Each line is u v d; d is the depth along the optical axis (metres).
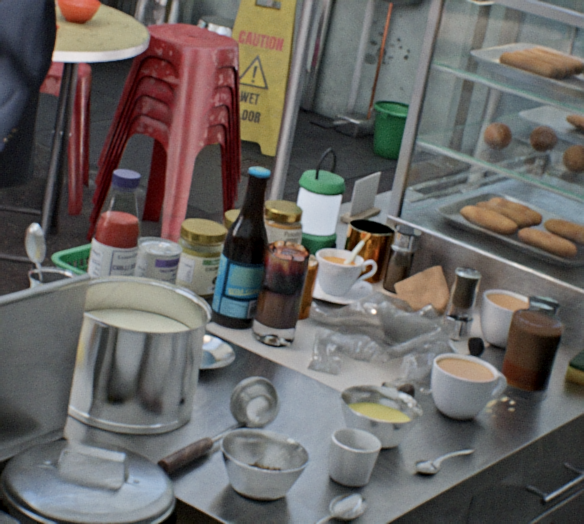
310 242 3.031
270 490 2.157
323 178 3.017
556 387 2.709
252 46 6.682
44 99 6.887
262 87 6.685
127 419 2.281
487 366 2.550
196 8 7.764
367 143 7.126
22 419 2.195
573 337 2.888
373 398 2.445
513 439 2.492
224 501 2.158
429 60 2.971
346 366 2.635
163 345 2.257
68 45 4.716
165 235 5.273
